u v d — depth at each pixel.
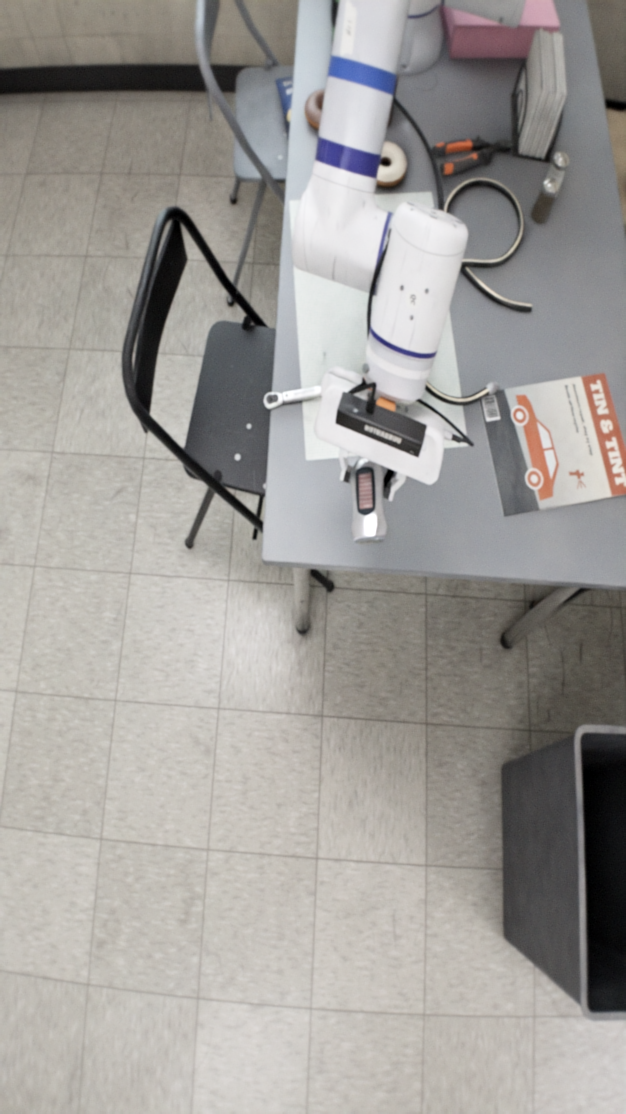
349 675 1.806
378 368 0.856
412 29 1.334
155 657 1.816
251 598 1.861
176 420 2.005
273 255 2.165
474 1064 1.554
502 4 1.215
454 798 1.724
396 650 1.825
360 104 0.837
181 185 2.242
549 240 1.295
